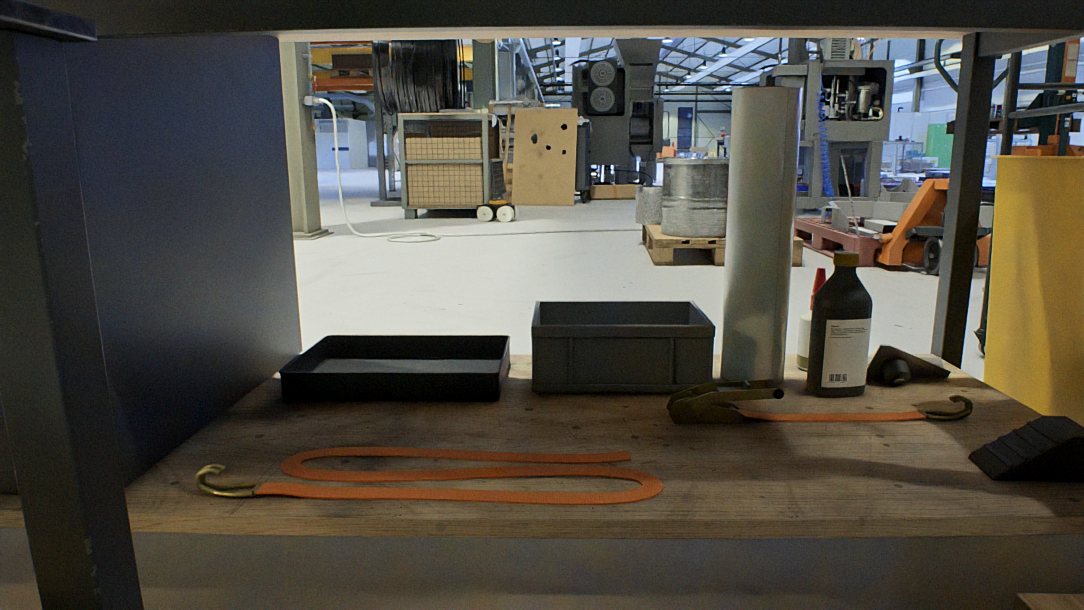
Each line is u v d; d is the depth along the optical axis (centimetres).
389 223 619.0
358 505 78.4
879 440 95.2
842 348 110.1
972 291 303.6
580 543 108.2
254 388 117.5
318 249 450.4
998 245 135.9
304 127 499.6
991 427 99.1
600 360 113.0
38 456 48.2
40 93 44.9
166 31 65.2
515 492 81.0
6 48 42.4
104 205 78.2
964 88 124.7
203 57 100.1
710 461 89.3
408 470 87.2
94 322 50.5
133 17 65.0
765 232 112.2
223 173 106.5
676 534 75.4
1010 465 82.3
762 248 112.8
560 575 99.9
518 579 99.0
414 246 461.9
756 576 99.2
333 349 134.6
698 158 363.7
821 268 123.2
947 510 76.1
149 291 87.1
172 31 65.2
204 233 100.9
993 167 1625.5
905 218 353.0
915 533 74.9
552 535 75.7
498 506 78.2
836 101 623.4
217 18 64.9
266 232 122.4
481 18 64.6
